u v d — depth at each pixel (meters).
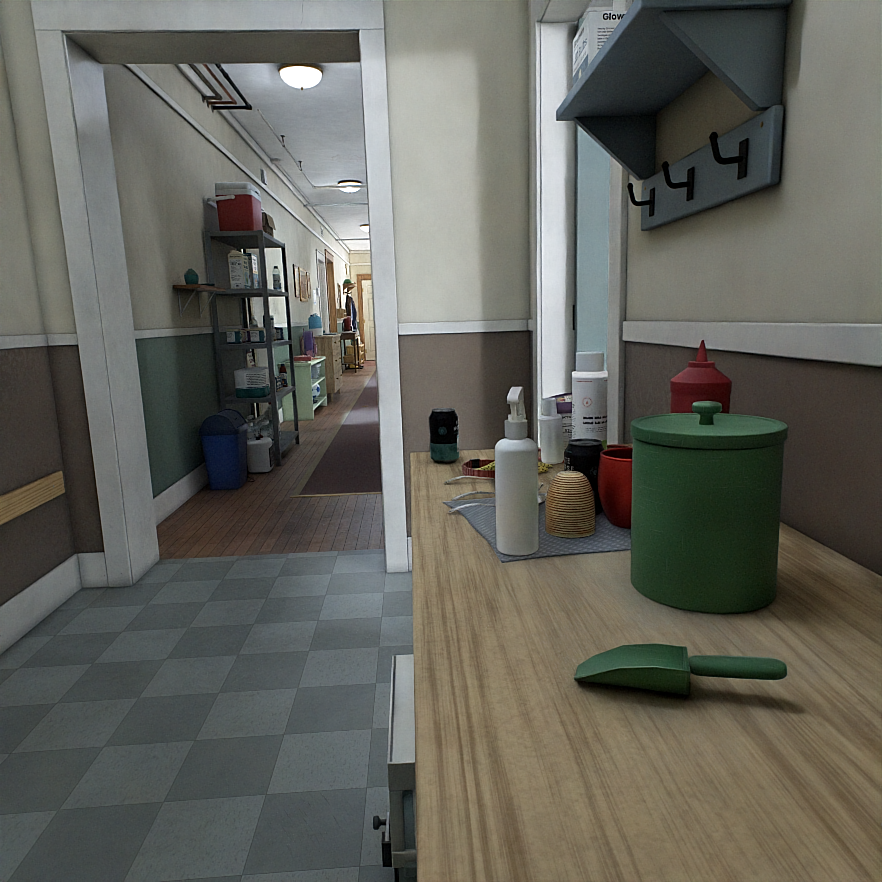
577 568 0.781
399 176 2.664
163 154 4.132
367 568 2.992
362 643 2.304
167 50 2.691
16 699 2.042
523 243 2.731
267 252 7.093
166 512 3.879
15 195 2.547
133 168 3.663
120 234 2.914
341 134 6.441
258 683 2.075
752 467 0.629
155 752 1.763
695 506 0.641
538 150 2.439
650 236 1.389
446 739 0.475
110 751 1.775
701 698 0.515
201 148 4.920
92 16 2.502
